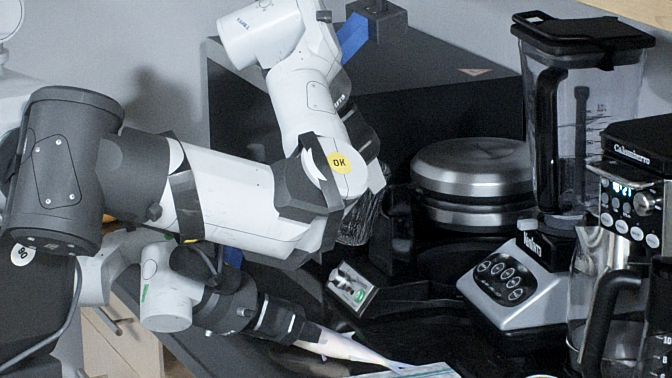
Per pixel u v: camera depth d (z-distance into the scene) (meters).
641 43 2.356
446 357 2.463
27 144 1.760
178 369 2.719
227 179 1.811
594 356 2.184
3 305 1.903
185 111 3.273
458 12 3.090
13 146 1.826
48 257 1.916
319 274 2.793
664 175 2.013
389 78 2.836
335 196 1.845
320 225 1.890
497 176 2.578
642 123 2.127
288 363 2.454
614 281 2.151
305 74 1.992
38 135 1.750
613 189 2.090
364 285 2.617
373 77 2.844
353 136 2.149
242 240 1.838
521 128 2.866
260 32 2.044
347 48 2.135
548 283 2.411
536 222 2.466
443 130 2.811
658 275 2.116
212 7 3.241
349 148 1.899
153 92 3.237
